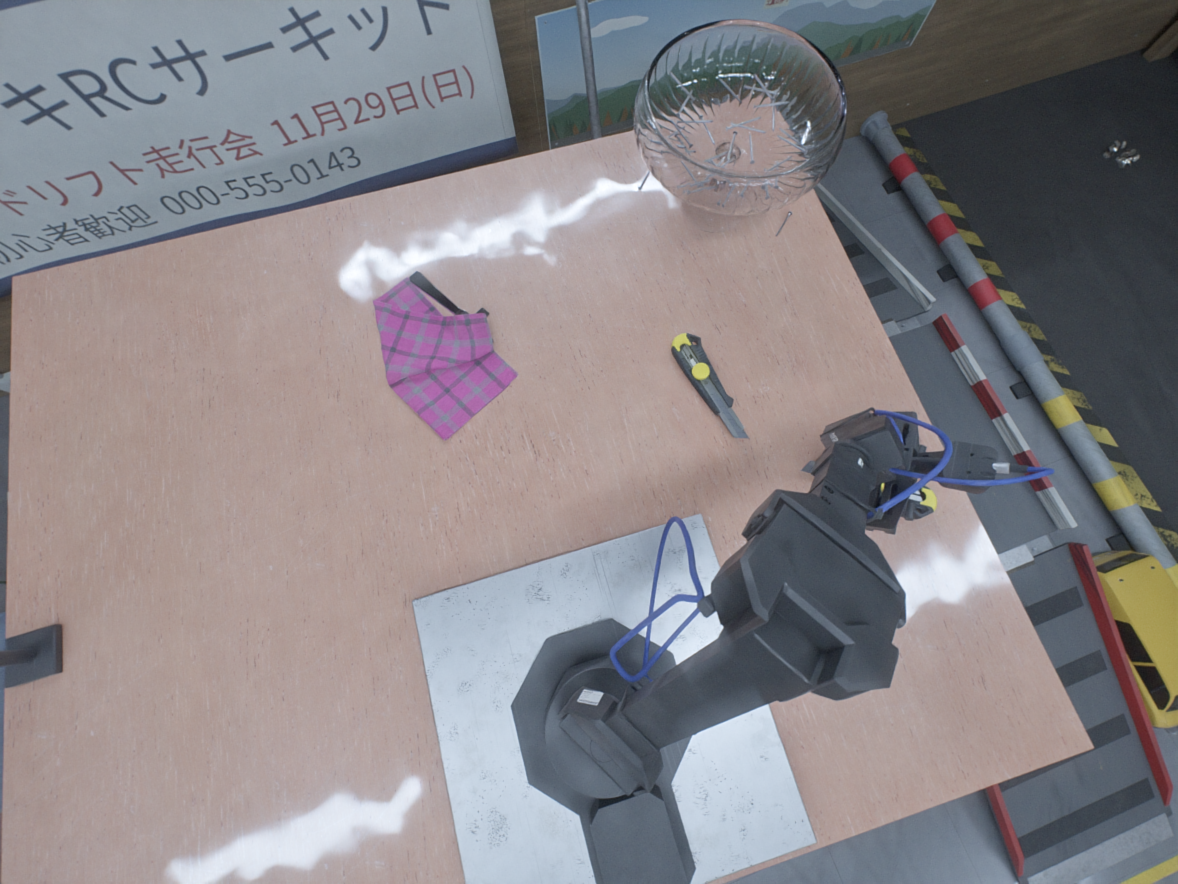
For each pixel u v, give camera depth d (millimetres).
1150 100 1886
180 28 892
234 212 1239
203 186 1161
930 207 1670
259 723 639
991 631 670
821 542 319
